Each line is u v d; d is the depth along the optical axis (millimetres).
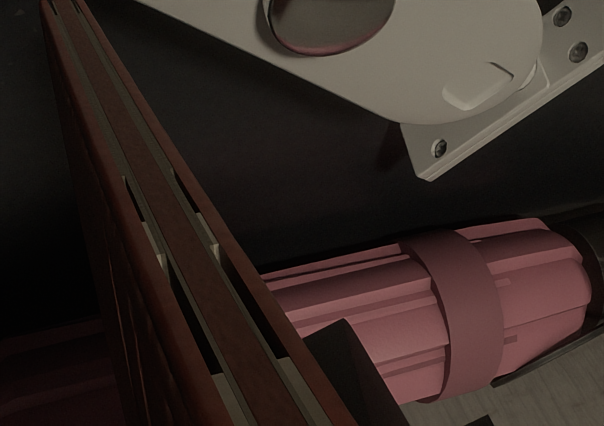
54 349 163
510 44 118
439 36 111
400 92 123
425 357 197
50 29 66
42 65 121
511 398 298
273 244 197
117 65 57
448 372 201
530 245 213
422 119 133
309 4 90
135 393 52
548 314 210
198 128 150
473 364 203
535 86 146
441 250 202
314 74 113
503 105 151
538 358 219
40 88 125
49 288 171
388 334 189
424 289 197
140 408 50
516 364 217
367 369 56
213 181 166
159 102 140
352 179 188
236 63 140
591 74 194
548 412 300
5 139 131
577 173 237
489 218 237
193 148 154
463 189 215
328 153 175
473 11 108
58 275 169
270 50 105
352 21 95
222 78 142
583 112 208
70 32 65
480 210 230
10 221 148
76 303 181
